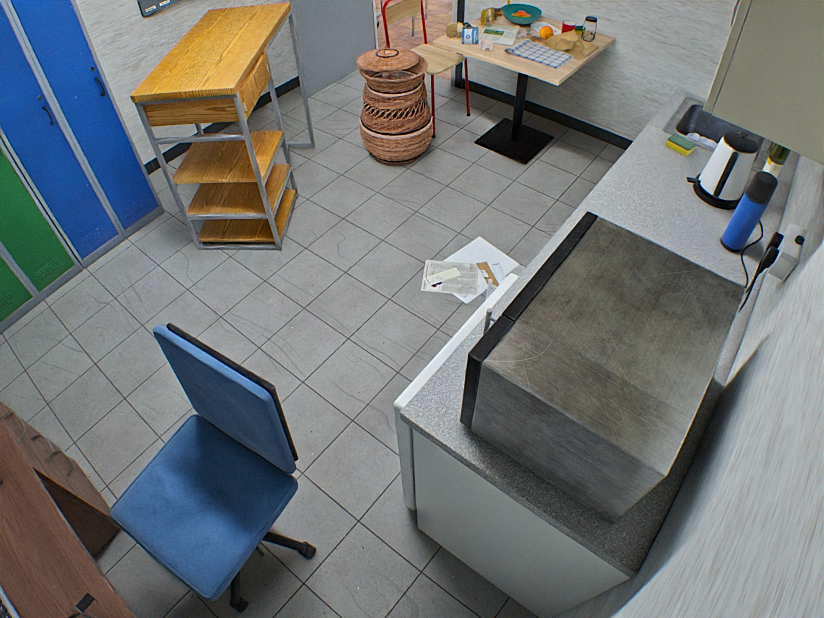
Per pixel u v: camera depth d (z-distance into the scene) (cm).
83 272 272.5
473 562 165.1
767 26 72.0
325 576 172.5
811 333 69.3
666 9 251.0
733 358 119.5
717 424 100.9
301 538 181.2
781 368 76.4
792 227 106.9
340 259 270.5
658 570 79.0
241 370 125.4
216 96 203.3
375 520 185.1
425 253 271.3
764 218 152.6
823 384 54.8
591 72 308.1
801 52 70.8
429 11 496.1
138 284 264.6
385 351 232.9
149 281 265.7
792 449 54.1
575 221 152.4
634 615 75.0
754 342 107.5
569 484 96.0
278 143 261.7
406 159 315.9
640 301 95.2
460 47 269.0
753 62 77.6
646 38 270.0
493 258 267.4
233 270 268.3
